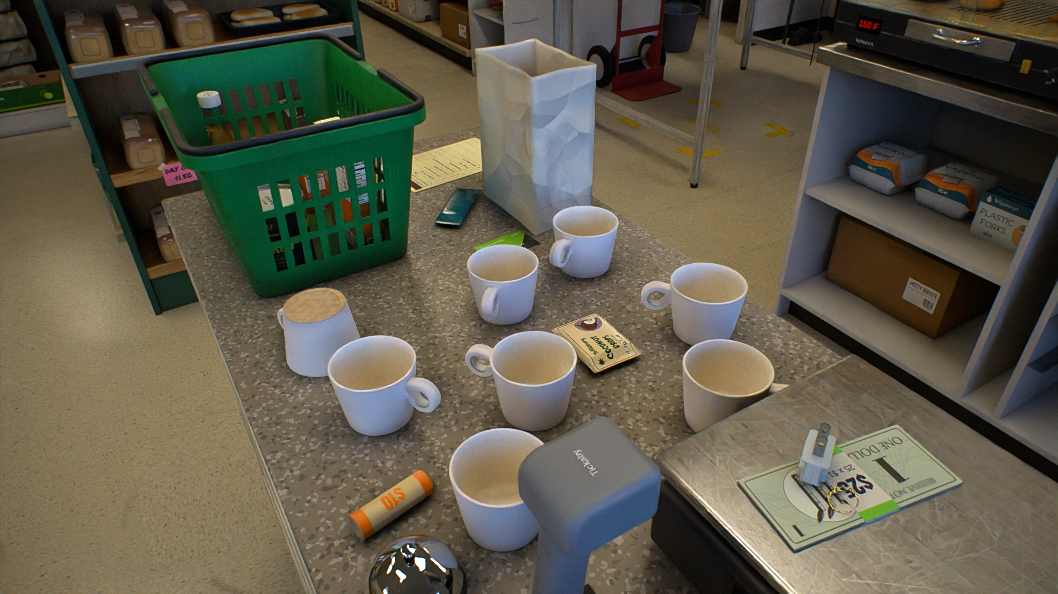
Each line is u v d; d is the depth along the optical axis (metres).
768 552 0.491
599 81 4.350
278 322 0.907
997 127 2.176
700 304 0.806
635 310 0.917
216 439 1.979
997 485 0.536
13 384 2.184
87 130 2.094
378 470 0.701
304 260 0.961
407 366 0.761
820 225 2.275
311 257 0.945
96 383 2.182
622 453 0.459
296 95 2.708
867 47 1.811
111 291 2.603
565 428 0.744
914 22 1.687
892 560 0.484
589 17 4.285
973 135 2.245
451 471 0.605
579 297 0.943
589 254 0.950
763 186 3.231
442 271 1.001
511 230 1.095
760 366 0.730
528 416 0.724
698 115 3.047
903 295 2.143
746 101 4.157
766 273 2.633
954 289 2.001
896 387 0.627
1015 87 1.544
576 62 1.024
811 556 0.488
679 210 3.053
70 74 2.007
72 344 2.345
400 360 0.767
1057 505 0.520
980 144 2.235
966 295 2.067
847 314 2.216
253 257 0.902
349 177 0.905
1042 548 0.490
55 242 2.909
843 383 0.632
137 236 2.612
